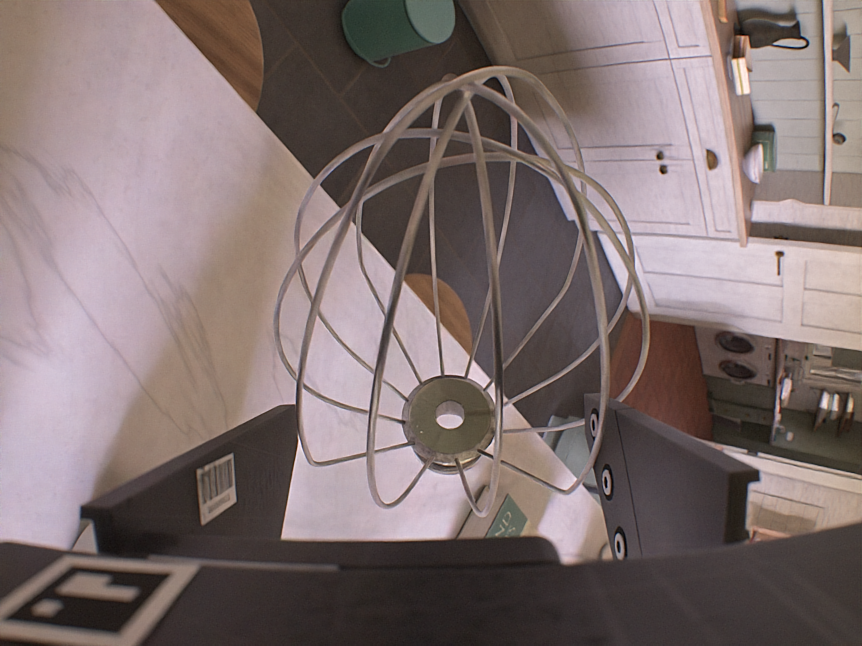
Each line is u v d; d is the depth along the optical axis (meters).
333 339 0.391
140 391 0.283
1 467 0.224
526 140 2.227
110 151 0.250
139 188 0.266
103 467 0.270
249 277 0.329
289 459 0.125
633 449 0.095
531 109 2.011
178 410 0.303
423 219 1.796
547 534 0.752
